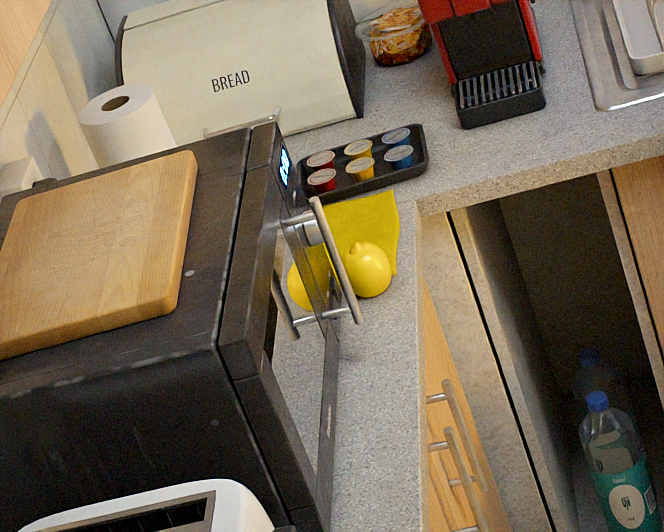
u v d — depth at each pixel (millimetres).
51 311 1668
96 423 1605
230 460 1614
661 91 2243
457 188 2218
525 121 2313
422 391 1869
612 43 2437
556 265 2959
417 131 2370
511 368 2422
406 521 1662
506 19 2376
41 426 1612
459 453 1879
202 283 1657
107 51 2772
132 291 1646
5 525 1677
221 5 2603
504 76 2374
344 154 2394
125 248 1733
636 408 2983
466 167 2257
